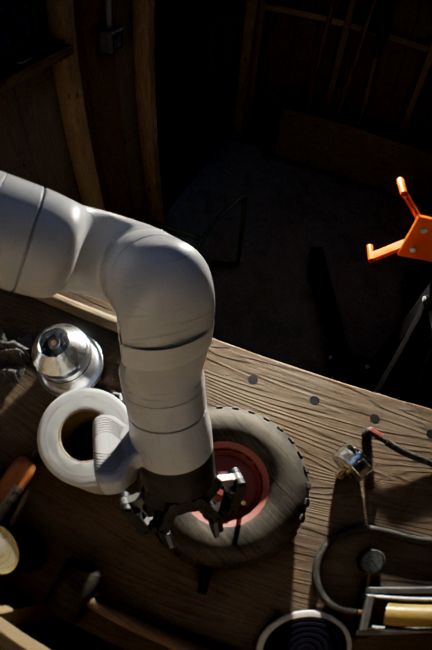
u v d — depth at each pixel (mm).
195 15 2073
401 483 576
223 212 1579
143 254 218
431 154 2238
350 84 2370
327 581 458
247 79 2338
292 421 632
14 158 862
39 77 823
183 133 2736
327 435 623
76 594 346
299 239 2147
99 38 975
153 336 228
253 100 2643
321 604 431
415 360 1563
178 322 231
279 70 2445
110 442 291
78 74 893
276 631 383
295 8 2038
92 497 493
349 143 2381
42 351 534
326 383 688
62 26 746
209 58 2281
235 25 2039
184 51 2306
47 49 721
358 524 524
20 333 650
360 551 494
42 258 184
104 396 508
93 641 409
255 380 673
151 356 234
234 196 2312
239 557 419
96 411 491
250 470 530
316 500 546
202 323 248
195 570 448
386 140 2276
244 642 377
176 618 390
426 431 644
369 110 2471
